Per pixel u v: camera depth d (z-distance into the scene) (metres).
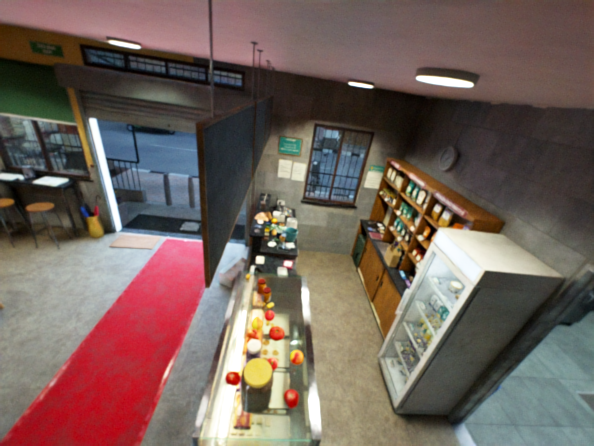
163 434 2.245
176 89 3.403
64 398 2.368
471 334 2.039
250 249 3.199
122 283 3.696
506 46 0.697
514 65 0.903
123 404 2.394
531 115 2.149
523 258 1.924
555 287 1.807
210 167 0.741
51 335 2.875
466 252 1.881
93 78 3.308
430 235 3.219
